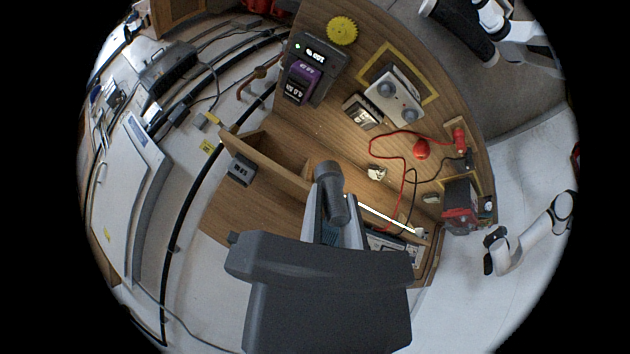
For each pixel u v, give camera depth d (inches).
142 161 8.32
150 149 9.77
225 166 18.43
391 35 7.71
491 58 12.23
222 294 11.75
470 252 24.55
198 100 18.12
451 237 34.64
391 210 28.35
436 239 34.12
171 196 12.88
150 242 8.03
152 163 9.73
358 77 12.43
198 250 12.80
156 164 10.12
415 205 31.78
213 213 15.22
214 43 21.52
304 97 13.25
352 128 19.27
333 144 24.44
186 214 13.57
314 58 10.41
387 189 29.36
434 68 8.18
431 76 8.92
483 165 12.23
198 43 19.27
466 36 13.16
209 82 18.82
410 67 9.25
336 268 2.15
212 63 20.57
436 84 9.23
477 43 12.42
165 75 12.04
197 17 19.43
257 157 11.71
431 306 22.60
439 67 7.84
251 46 25.98
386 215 27.42
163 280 5.98
